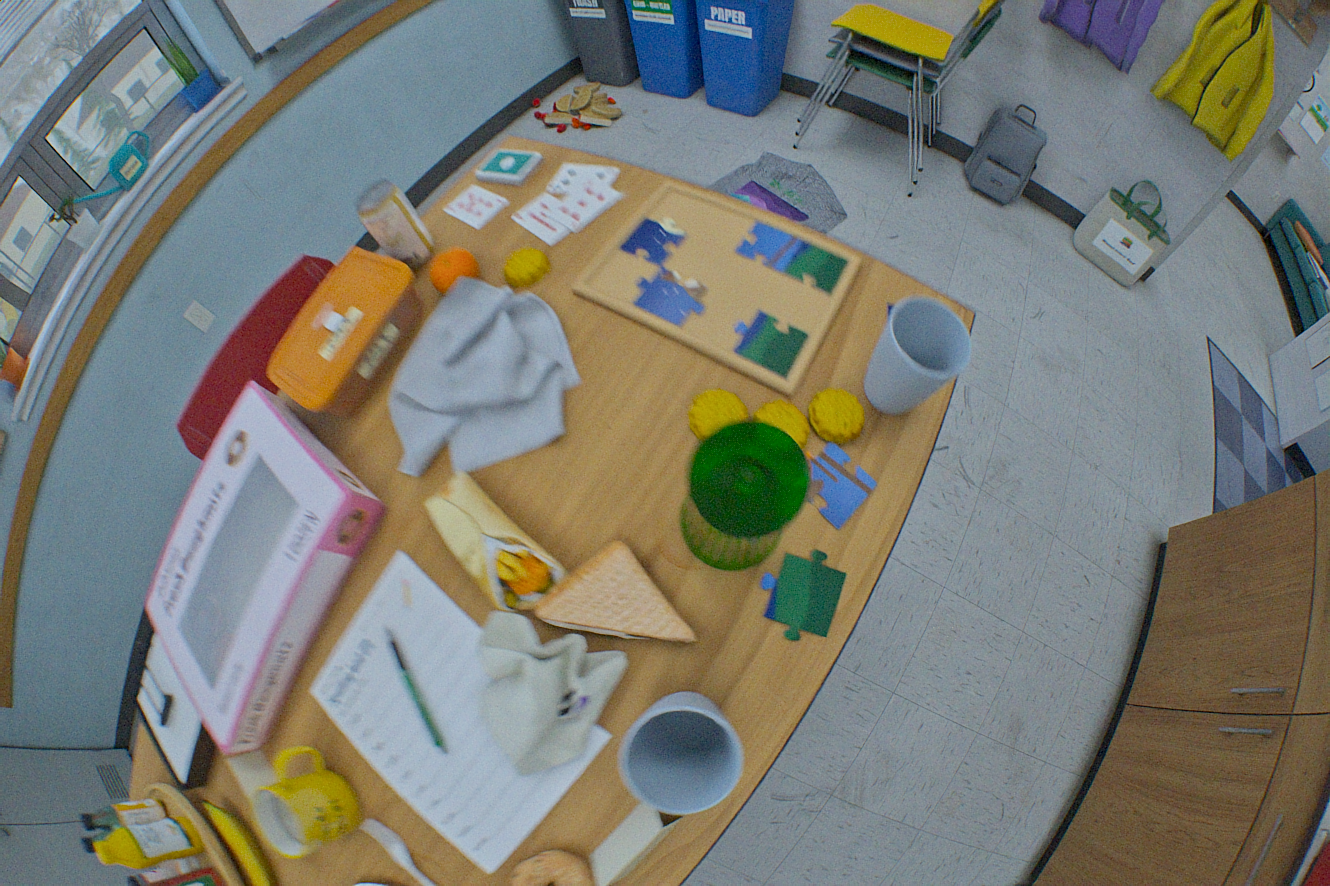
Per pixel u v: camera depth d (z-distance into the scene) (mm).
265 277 1204
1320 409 684
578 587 389
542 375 462
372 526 435
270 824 254
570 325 502
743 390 462
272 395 465
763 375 454
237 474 400
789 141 1633
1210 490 1011
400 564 422
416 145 1478
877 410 445
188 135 666
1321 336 667
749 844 872
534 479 446
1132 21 524
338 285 482
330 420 489
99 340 676
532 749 311
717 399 445
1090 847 553
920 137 1256
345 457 470
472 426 467
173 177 700
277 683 356
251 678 322
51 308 509
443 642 395
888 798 879
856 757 929
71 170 393
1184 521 997
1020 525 1080
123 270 672
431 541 431
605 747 358
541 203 574
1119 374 1203
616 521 427
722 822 327
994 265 1377
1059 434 1154
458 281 495
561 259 536
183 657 327
